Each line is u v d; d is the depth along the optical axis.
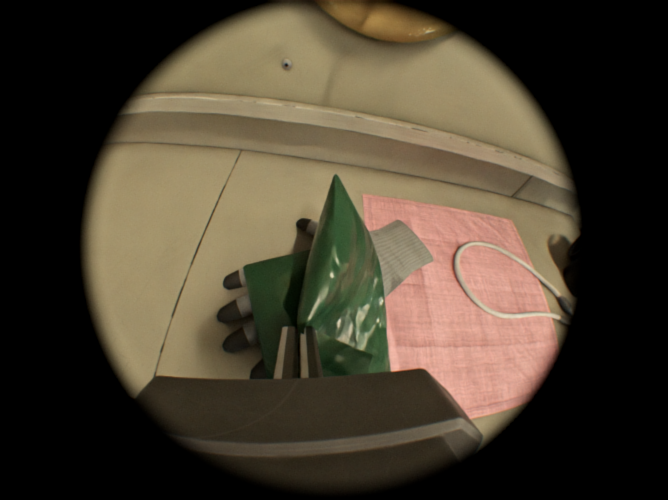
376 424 0.051
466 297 0.253
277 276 0.197
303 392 0.061
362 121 0.250
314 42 0.192
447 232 0.306
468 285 0.262
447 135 0.260
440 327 0.227
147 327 0.184
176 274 0.216
